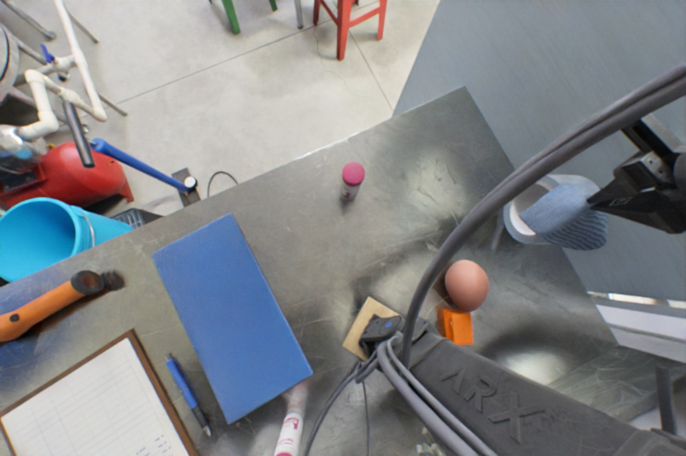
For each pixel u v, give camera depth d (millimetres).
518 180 78
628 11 324
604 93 381
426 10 1441
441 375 164
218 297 366
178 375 348
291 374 352
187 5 1421
